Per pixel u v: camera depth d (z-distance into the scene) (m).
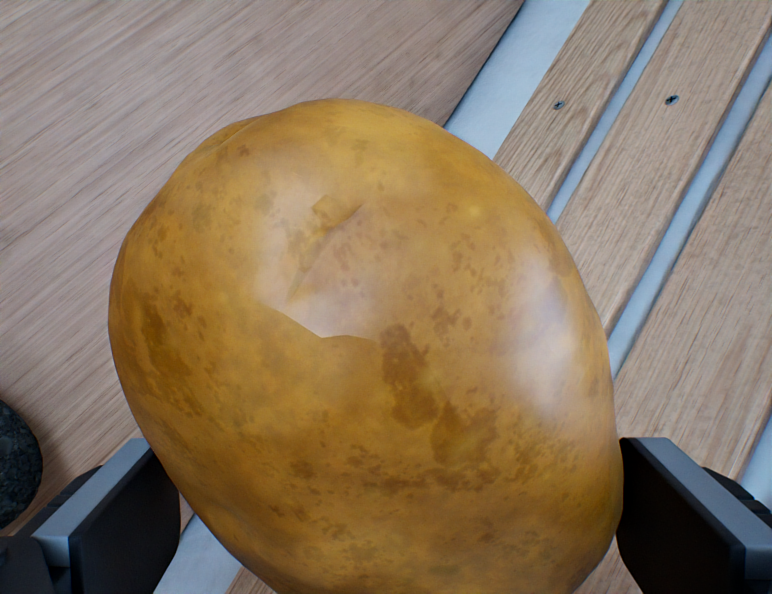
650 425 0.203
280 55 0.313
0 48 0.247
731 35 0.272
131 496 0.099
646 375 0.212
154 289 0.082
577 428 0.087
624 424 0.208
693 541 0.084
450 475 0.080
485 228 0.079
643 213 0.250
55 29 0.256
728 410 0.190
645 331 0.221
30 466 0.251
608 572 0.187
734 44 0.268
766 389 0.187
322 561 0.088
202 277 0.078
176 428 0.088
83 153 0.270
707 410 0.194
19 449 0.245
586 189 0.276
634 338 0.231
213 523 0.100
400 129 0.083
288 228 0.075
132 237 0.088
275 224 0.075
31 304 0.268
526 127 0.325
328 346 0.074
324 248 0.076
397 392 0.075
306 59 0.321
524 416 0.081
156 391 0.087
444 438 0.078
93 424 0.291
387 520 0.084
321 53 0.326
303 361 0.075
